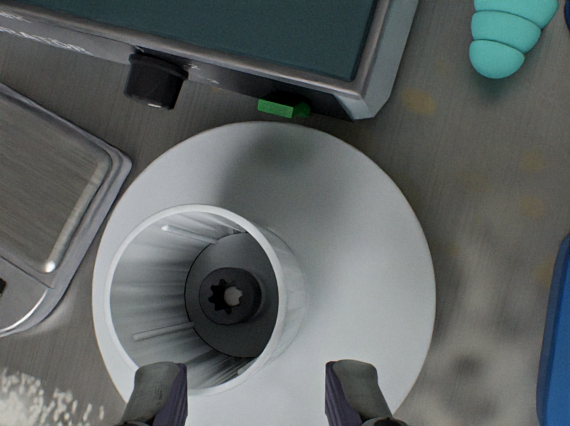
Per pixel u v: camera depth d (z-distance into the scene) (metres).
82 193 0.319
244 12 0.214
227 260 0.272
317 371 0.265
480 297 0.293
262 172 0.277
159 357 0.235
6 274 0.326
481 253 0.295
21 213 0.325
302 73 0.215
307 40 0.210
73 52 0.343
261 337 0.267
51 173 0.323
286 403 0.268
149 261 0.243
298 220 0.269
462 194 0.298
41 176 0.324
